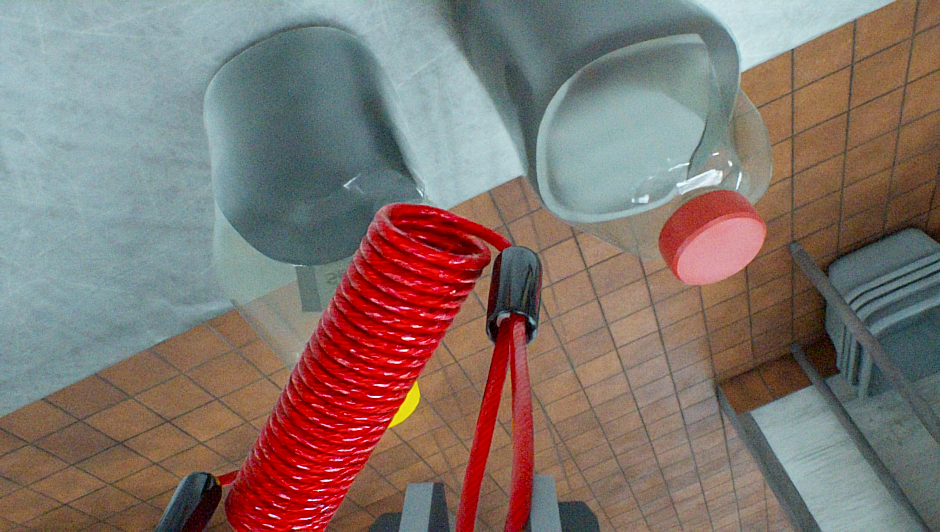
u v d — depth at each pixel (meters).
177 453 2.299
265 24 0.445
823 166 2.154
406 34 0.475
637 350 2.605
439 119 0.530
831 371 2.836
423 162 0.554
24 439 2.057
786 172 2.128
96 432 2.120
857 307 2.371
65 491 2.282
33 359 0.590
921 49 1.921
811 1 0.545
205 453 2.340
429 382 2.396
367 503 2.871
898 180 2.304
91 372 0.618
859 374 2.645
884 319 2.301
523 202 1.925
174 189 0.511
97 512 2.412
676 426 3.129
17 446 2.070
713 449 3.410
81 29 0.418
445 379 2.409
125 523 2.504
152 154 0.487
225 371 2.083
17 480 2.179
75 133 0.462
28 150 0.462
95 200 0.501
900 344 2.733
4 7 0.399
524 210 1.947
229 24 0.439
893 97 2.023
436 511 0.136
